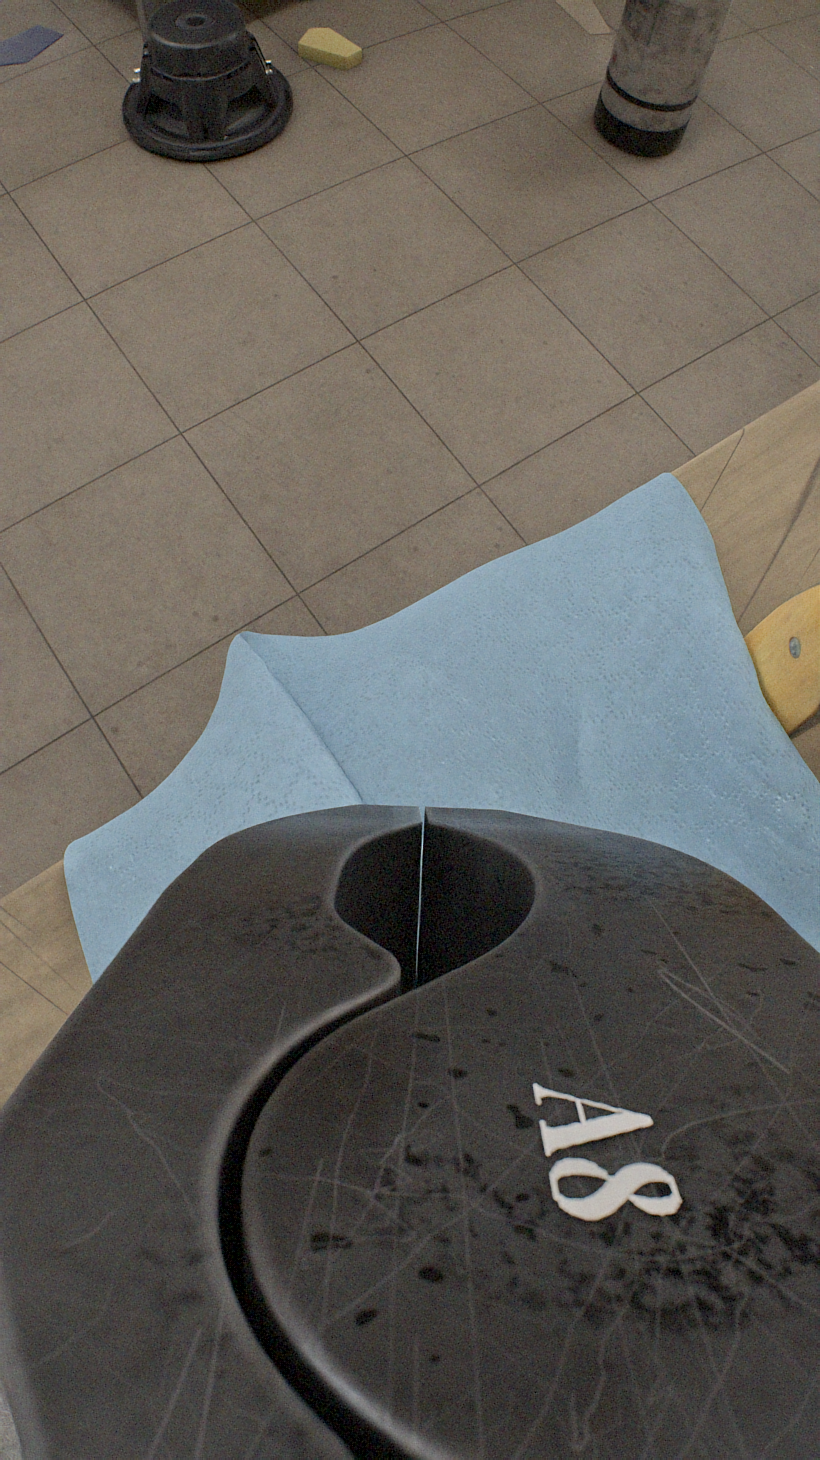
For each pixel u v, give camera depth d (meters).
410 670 0.227
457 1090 0.051
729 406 1.342
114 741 1.100
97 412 1.258
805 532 0.264
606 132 1.508
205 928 0.072
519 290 1.389
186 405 1.272
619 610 0.235
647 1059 0.055
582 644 0.237
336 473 1.251
